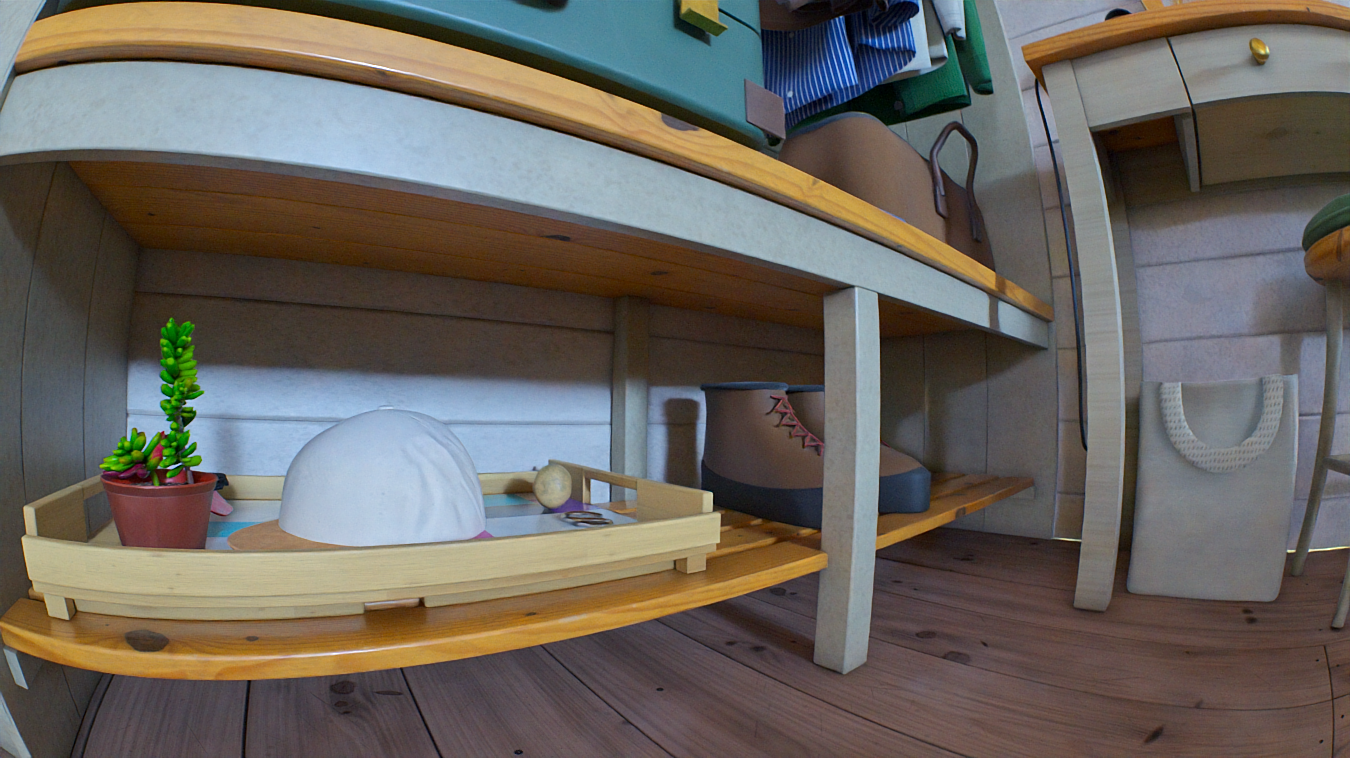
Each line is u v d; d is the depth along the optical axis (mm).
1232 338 615
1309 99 263
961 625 544
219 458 489
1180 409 490
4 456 149
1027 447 922
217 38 169
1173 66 425
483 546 313
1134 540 546
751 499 668
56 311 235
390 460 373
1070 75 545
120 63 144
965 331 1043
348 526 344
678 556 410
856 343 474
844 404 481
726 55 355
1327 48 169
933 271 580
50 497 176
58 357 244
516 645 301
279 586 237
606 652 516
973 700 377
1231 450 428
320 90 217
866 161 684
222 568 219
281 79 204
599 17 291
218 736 252
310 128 215
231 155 192
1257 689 221
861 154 688
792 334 1077
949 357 1072
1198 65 393
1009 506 941
